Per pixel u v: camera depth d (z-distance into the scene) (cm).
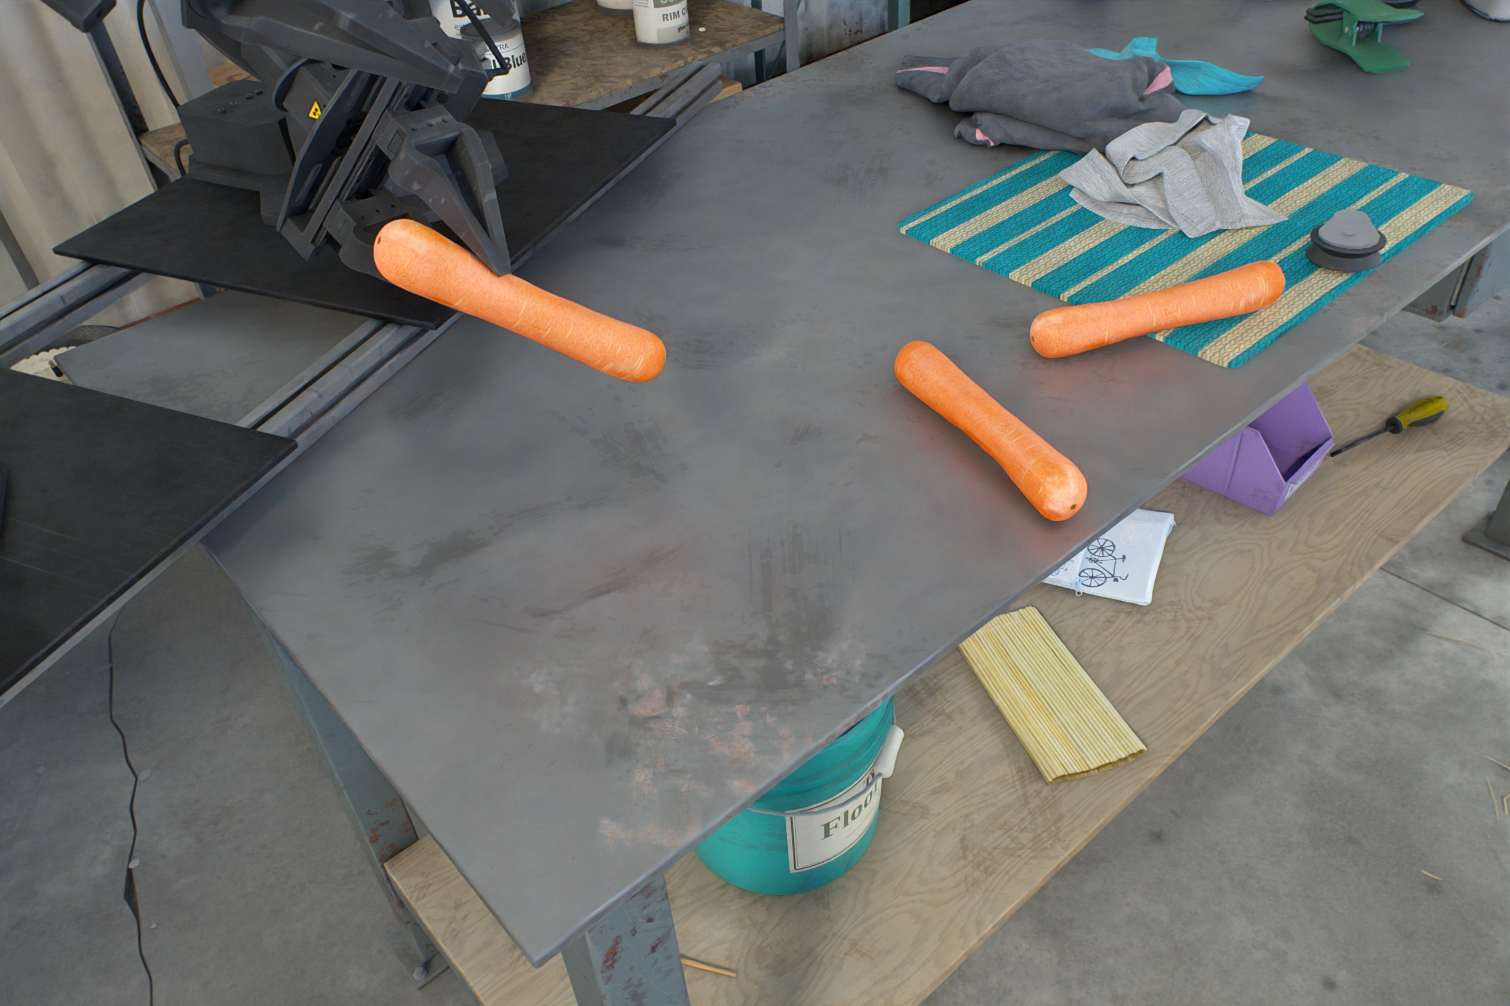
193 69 173.8
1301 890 140.7
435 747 58.6
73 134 233.1
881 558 66.8
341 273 90.4
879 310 87.6
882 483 72.0
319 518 73.3
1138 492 69.6
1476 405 174.2
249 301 95.7
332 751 115.7
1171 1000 131.7
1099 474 71.2
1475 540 182.6
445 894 123.5
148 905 150.7
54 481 72.1
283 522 73.3
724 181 106.8
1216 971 133.9
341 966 142.1
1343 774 152.7
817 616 63.7
